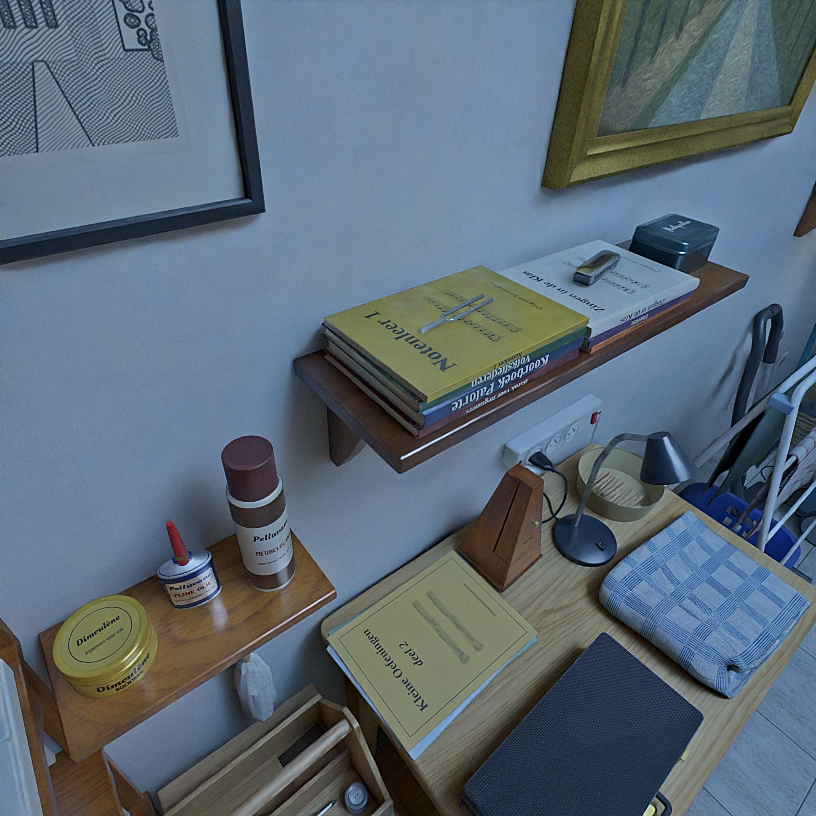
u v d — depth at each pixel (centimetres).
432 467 90.8
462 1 49.5
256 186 44.8
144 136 38.6
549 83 61.8
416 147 54.8
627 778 67.9
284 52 42.2
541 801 65.6
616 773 68.3
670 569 97.8
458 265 68.3
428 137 55.1
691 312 73.8
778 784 134.9
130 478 53.9
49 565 53.2
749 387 174.6
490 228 68.5
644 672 78.8
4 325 39.8
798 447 111.4
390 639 86.2
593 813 64.8
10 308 39.5
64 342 43.1
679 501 114.9
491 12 52.1
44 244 37.4
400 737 74.9
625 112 69.8
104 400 47.9
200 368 52.4
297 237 51.6
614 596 91.1
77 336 43.5
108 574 58.5
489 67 55.3
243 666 78.9
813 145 124.8
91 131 36.5
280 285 53.2
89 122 36.1
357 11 44.1
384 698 79.0
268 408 60.7
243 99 40.6
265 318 54.1
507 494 88.7
